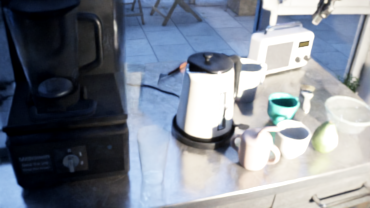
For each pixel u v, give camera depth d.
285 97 1.081
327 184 0.932
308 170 0.899
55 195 0.777
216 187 0.834
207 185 0.838
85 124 0.746
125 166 0.811
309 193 0.928
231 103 0.943
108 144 0.763
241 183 0.849
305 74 1.366
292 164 0.916
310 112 1.135
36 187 0.792
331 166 0.915
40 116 0.654
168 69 1.330
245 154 0.862
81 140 0.738
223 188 0.832
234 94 1.052
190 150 0.944
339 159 0.941
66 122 0.721
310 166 0.912
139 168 0.873
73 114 0.670
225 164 0.904
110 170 0.803
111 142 0.763
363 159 0.944
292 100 1.068
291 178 0.871
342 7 1.782
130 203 0.776
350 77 1.946
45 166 0.746
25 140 0.708
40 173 0.752
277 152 0.851
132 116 1.060
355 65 2.024
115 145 0.770
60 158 0.746
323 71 1.400
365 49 1.982
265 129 0.825
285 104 1.090
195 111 0.915
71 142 0.734
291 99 1.070
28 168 0.736
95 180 0.828
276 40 1.253
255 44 1.265
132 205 0.771
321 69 1.414
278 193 0.873
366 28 1.903
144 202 0.781
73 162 0.742
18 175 0.741
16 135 0.710
